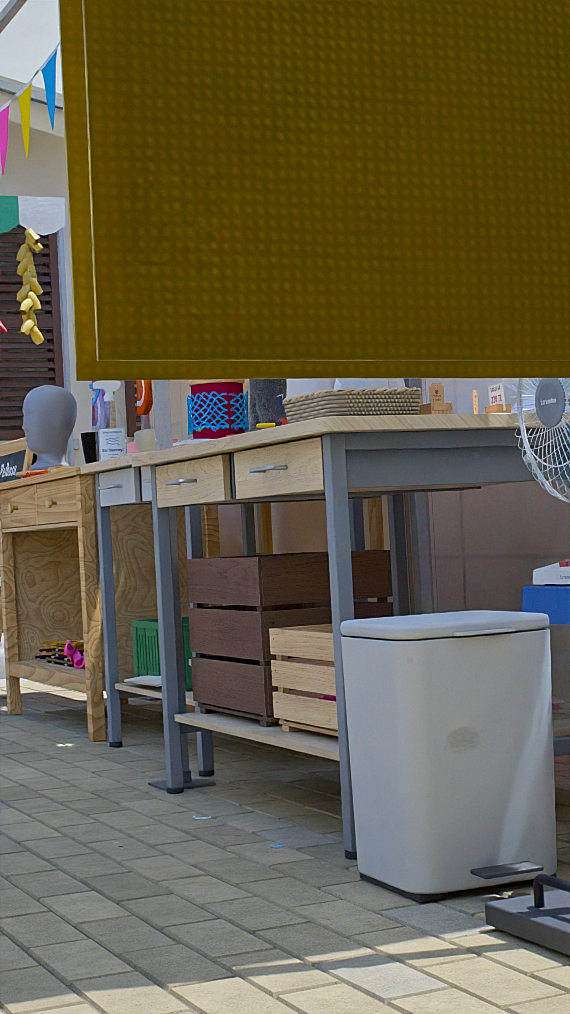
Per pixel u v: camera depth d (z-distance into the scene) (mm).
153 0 341
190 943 2180
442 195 369
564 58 384
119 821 3176
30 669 5078
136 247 338
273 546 4698
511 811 2387
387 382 3065
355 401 2685
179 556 4628
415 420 2715
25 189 9048
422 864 2338
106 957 2125
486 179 373
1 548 5338
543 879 2099
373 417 2681
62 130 5607
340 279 358
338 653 2697
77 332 349
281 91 353
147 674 4260
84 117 352
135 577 4570
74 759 4138
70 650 4862
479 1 375
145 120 339
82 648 5047
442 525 3785
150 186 339
